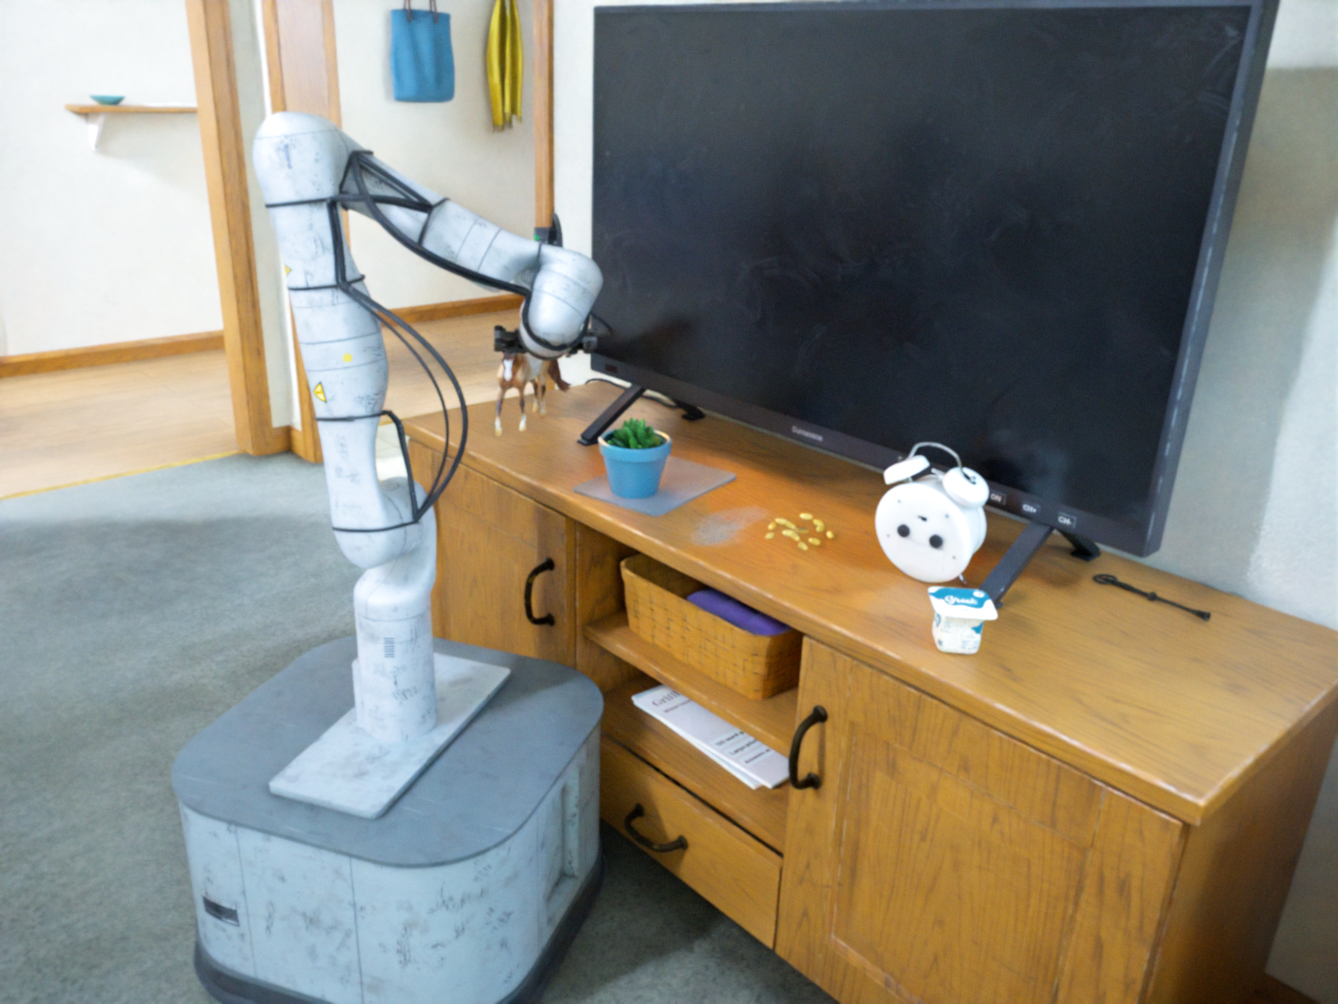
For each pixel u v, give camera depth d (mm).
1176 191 1078
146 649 2187
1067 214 1165
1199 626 1216
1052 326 1207
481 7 4742
